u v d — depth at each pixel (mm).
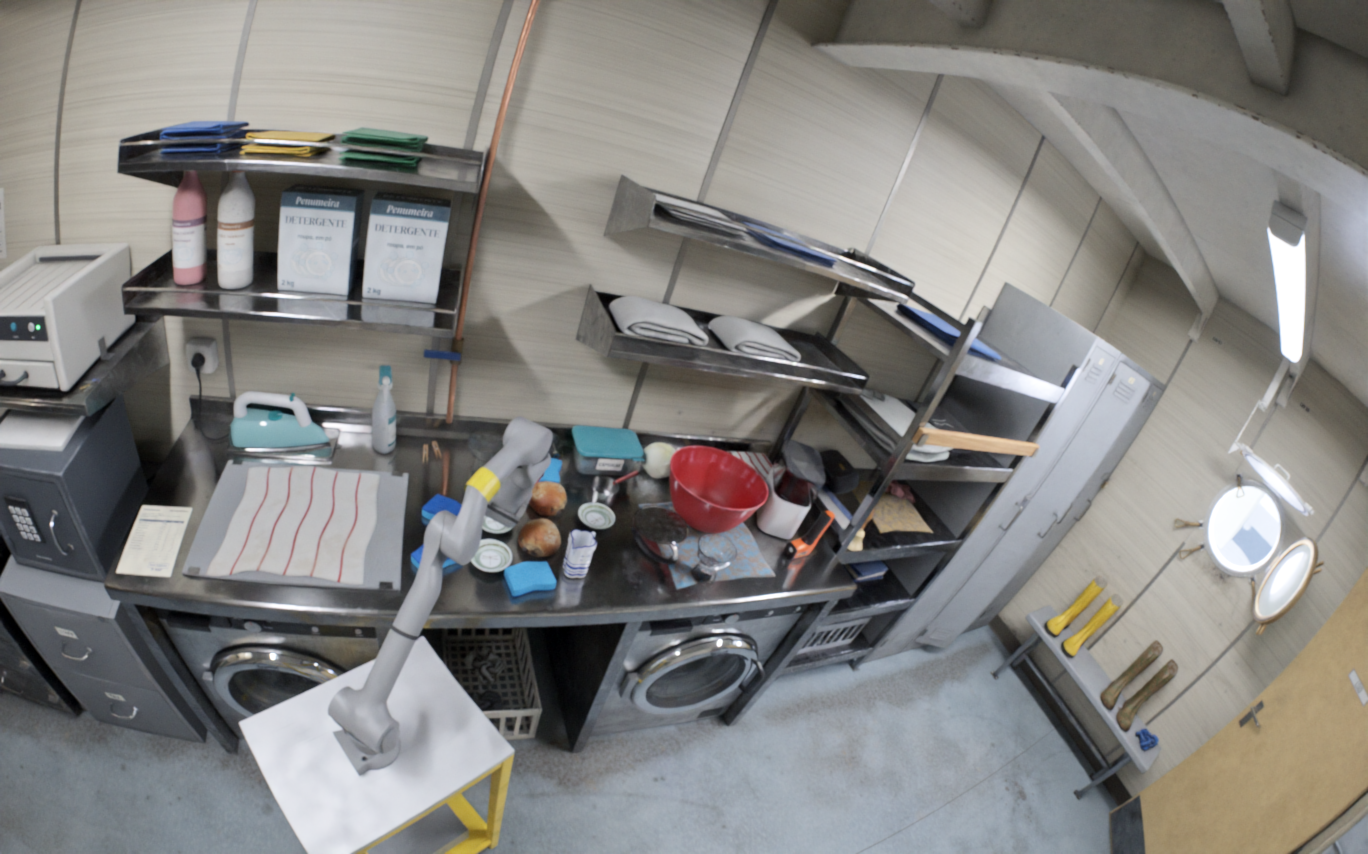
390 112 910
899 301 1320
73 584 679
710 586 1280
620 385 1559
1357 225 375
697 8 977
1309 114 228
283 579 850
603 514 1364
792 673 2238
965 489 1974
